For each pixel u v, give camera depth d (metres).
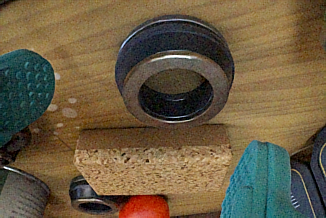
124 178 0.170
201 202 0.299
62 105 0.152
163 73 0.133
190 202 0.297
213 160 0.152
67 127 0.170
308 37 0.114
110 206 0.230
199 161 0.152
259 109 0.158
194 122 0.125
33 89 0.085
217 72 0.099
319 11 0.103
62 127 0.170
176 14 0.103
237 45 0.119
